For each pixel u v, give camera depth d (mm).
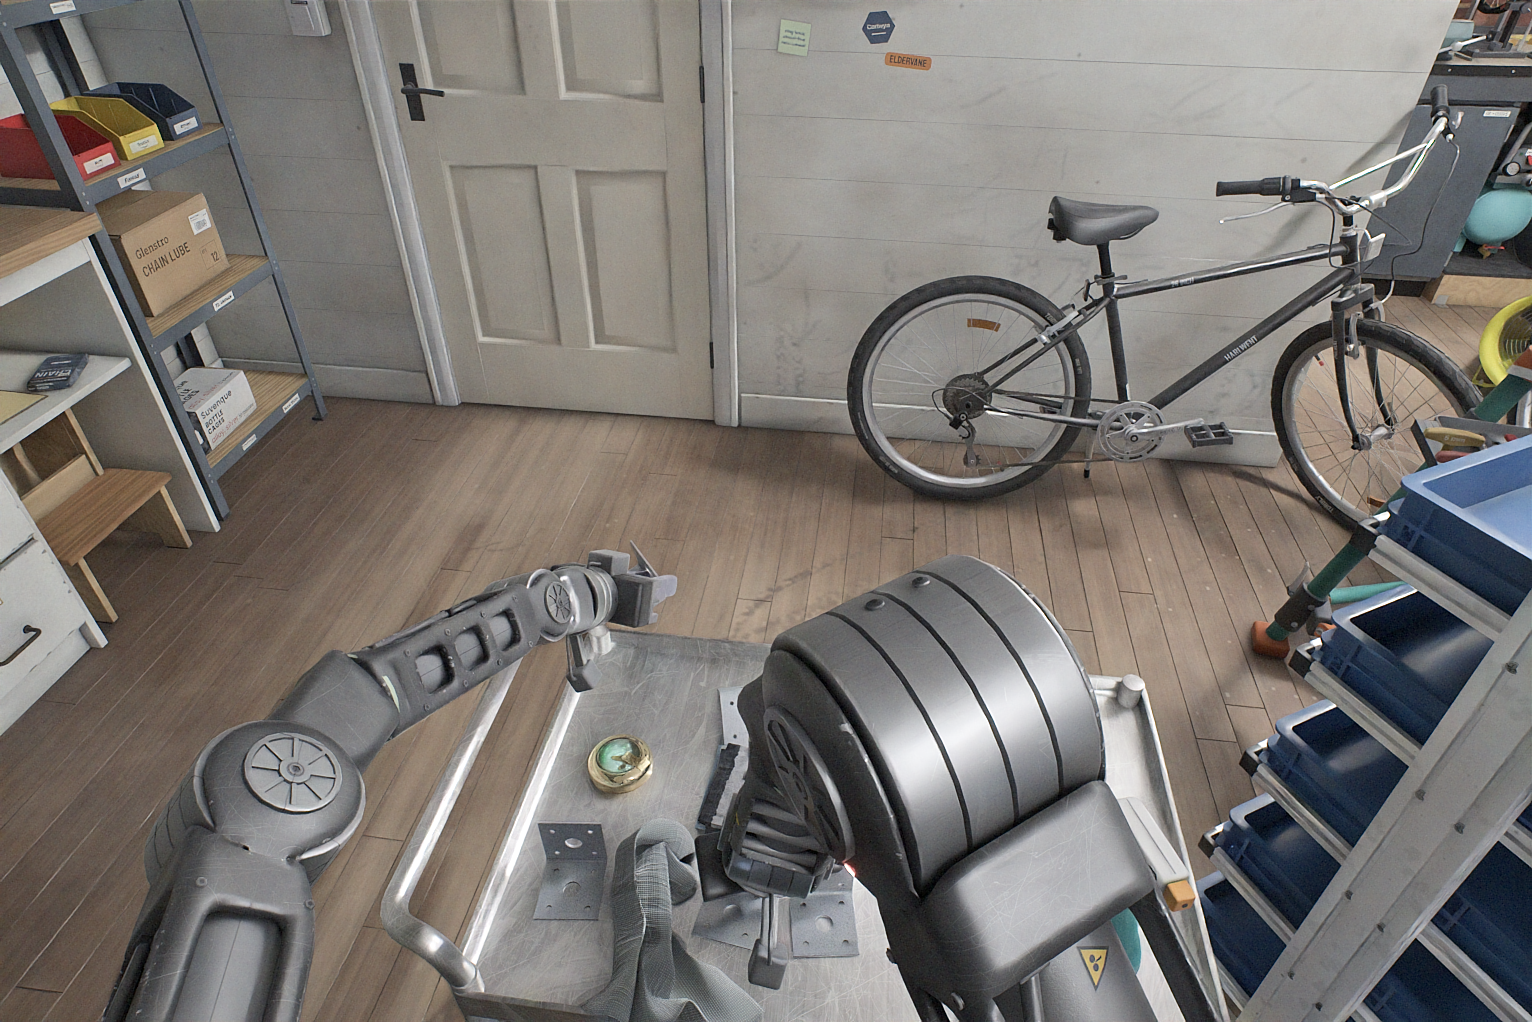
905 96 2351
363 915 1663
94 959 1597
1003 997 280
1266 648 2185
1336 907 1036
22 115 2131
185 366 2978
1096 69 2255
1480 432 1711
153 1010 394
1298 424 3048
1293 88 2224
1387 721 960
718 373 2898
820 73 2344
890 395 2881
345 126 2585
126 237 2266
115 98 2250
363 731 581
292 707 561
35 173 2082
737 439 2946
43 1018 1521
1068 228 2185
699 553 2492
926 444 2931
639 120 2475
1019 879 268
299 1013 434
